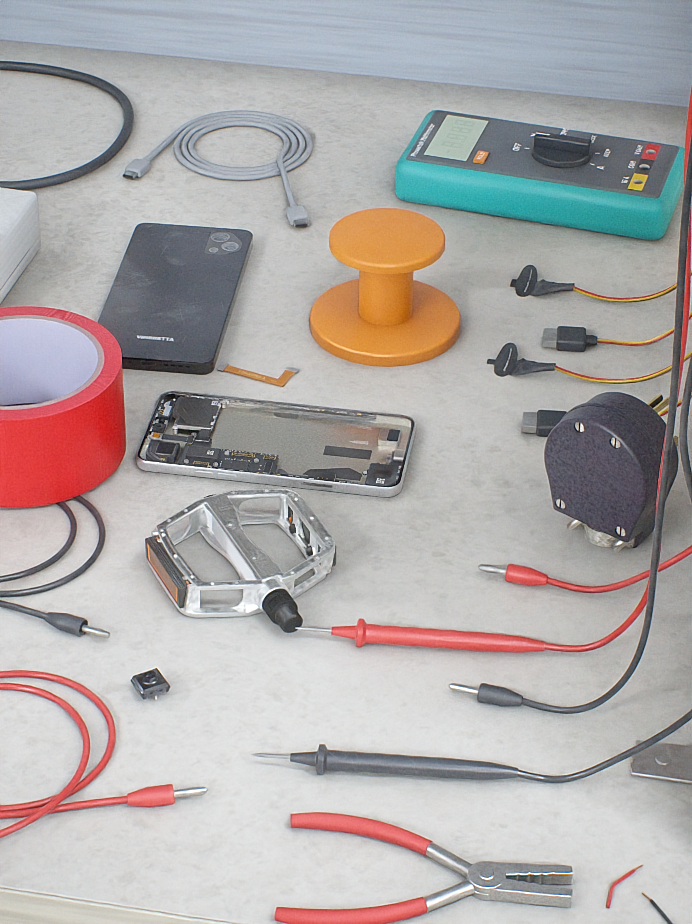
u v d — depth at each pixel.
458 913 1.035
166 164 1.585
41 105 1.652
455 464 1.309
